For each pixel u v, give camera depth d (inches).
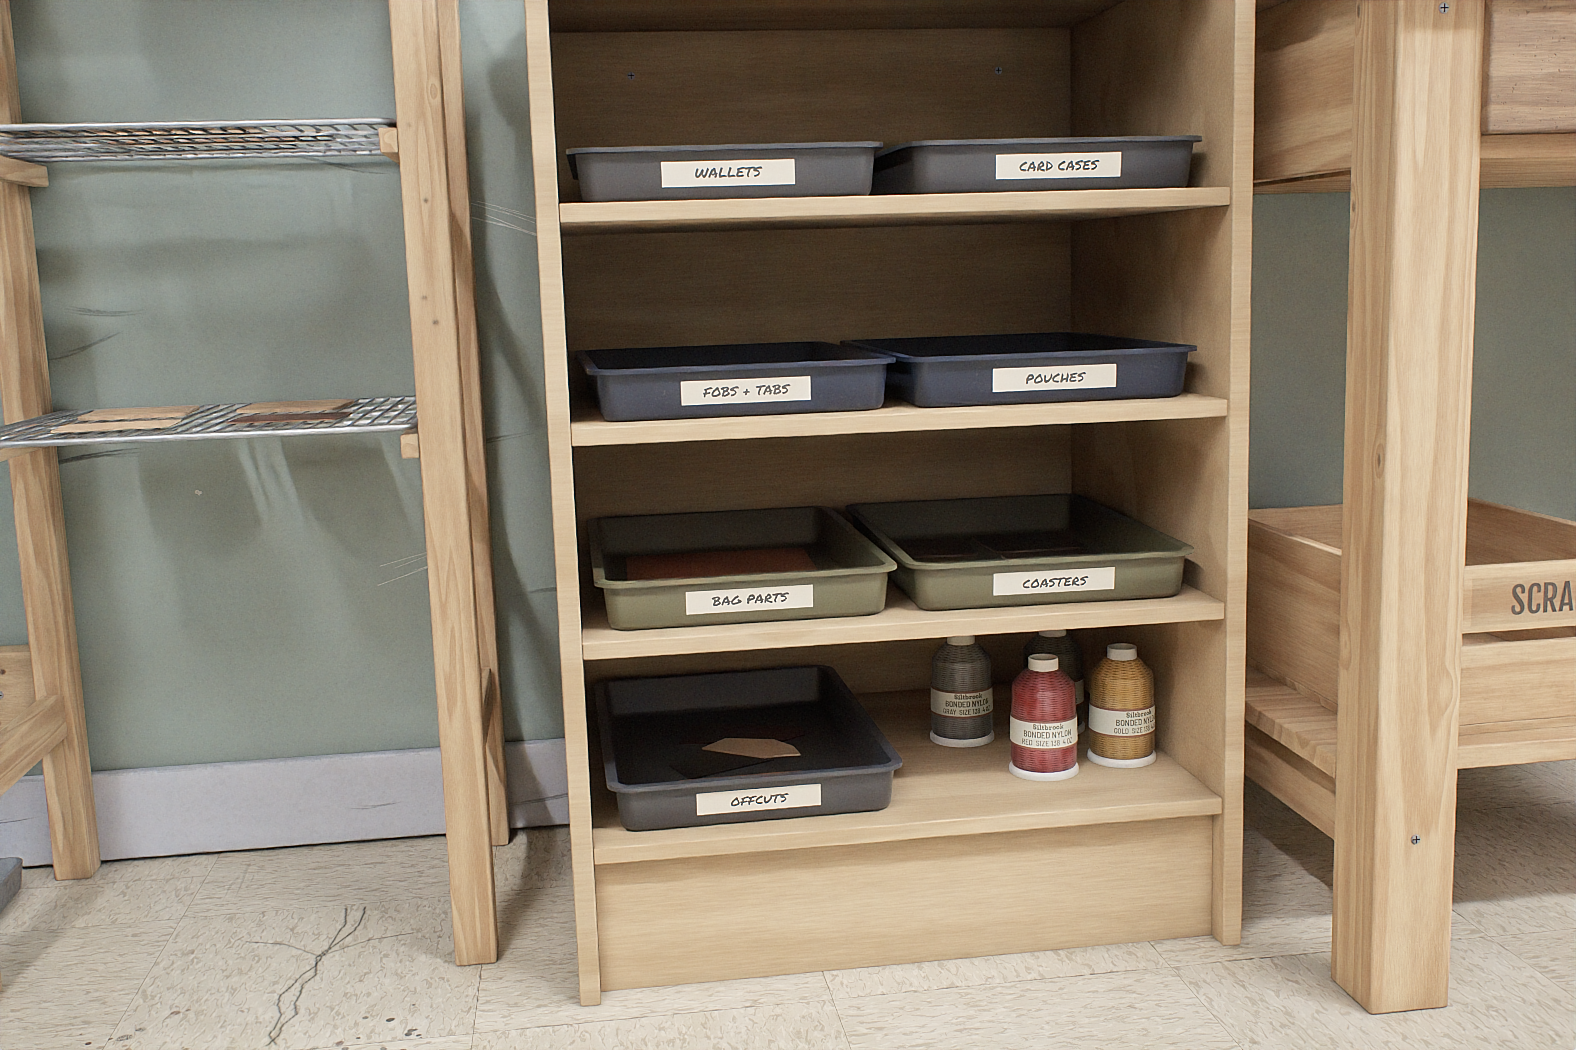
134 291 64.58
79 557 65.88
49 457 63.36
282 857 67.61
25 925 61.20
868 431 51.47
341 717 68.48
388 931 59.57
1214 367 54.04
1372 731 49.45
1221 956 55.23
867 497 69.12
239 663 67.50
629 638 51.65
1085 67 65.60
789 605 53.19
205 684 67.43
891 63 66.38
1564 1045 48.35
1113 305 63.75
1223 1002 51.82
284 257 65.21
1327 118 51.06
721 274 66.72
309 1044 50.91
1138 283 60.82
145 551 66.23
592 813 55.77
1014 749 58.37
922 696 69.54
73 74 62.99
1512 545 64.44
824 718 66.06
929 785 57.62
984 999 52.56
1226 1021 50.53
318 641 67.83
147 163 63.90
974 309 68.51
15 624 65.93
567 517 50.30
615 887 53.45
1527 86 46.11
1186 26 54.89
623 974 53.97
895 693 70.17
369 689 68.46
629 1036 50.77
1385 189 46.93
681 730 64.98
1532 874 61.58
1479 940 55.86
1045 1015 51.31
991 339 67.02
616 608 52.35
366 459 66.94
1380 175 47.18
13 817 66.52
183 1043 51.24
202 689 67.44
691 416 51.80
